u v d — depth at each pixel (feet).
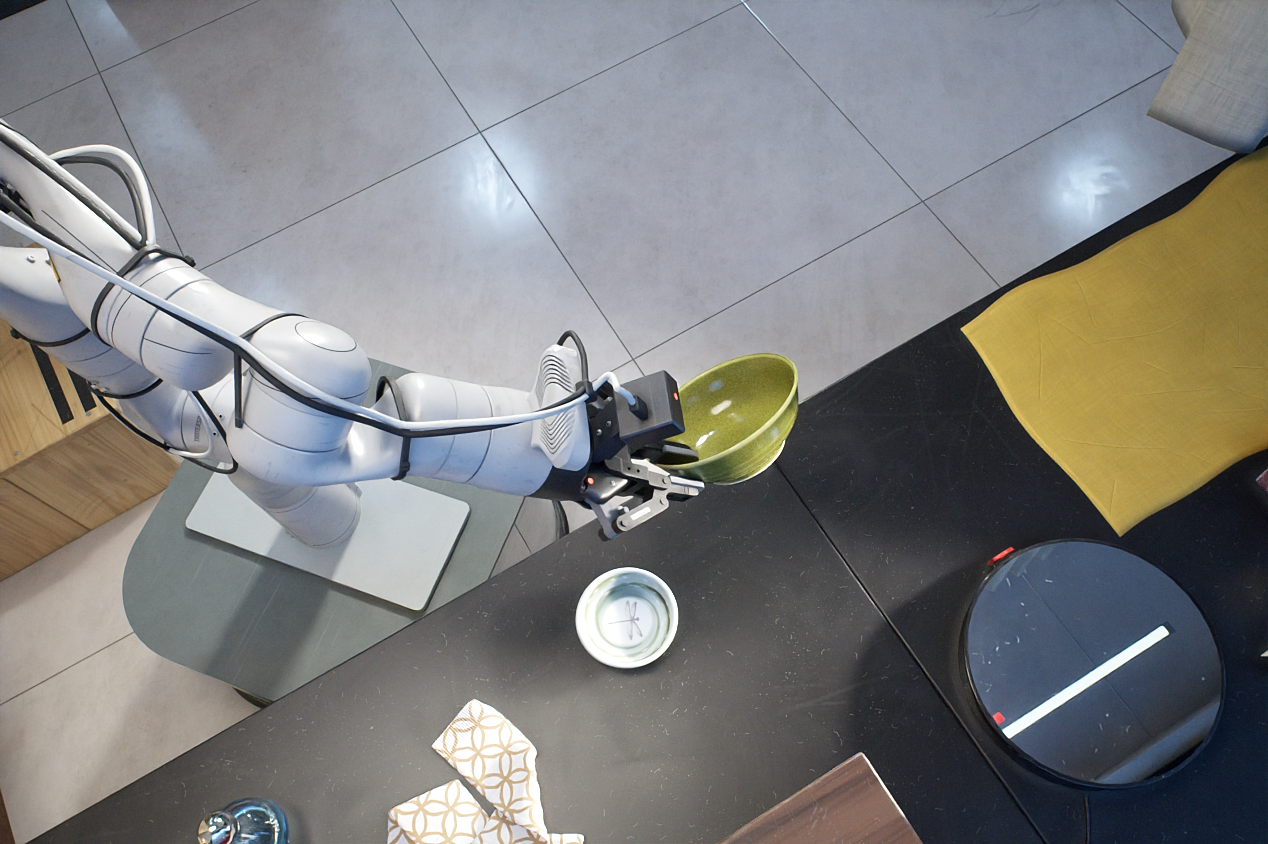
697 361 5.687
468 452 2.244
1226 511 3.230
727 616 3.210
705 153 6.306
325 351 2.006
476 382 5.739
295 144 6.595
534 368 5.749
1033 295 3.613
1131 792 2.904
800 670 3.121
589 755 3.062
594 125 6.470
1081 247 3.685
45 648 5.264
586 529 3.370
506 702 3.149
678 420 2.331
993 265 5.805
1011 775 2.948
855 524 3.306
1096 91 6.278
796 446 3.439
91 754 5.012
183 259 2.181
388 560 4.239
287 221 6.331
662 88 6.558
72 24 7.234
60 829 3.089
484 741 3.095
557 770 3.051
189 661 4.154
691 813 2.971
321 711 3.181
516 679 3.177
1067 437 3.375
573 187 6.273
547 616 3.255
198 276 2.126
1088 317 3.560
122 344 2.088
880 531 3.290
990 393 3.467
